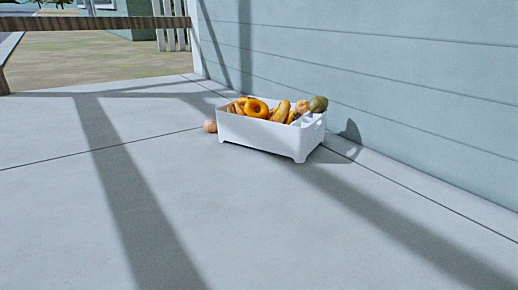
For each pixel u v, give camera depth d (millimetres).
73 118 1491
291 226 771
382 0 1014
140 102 1761
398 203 871
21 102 1724
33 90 1973
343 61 1216
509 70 773
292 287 601
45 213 804
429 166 1017
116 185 936
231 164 1074
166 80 2310
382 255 684
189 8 2364
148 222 777
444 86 915
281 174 1015
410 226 779
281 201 871
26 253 673
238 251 689
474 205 868
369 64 1117
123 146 1199
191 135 1315
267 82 1706
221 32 2019
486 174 877
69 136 1283
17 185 927
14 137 1264
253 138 1148
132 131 1346
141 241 713
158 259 663
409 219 805
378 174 1025
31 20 1830
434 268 652
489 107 830
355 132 1253
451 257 682
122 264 648
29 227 752
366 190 932
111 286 597
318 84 1367
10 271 627
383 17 1026
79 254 673
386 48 1044
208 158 1115
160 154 1139
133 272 629
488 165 867
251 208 838
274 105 1343
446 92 914
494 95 813
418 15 928
